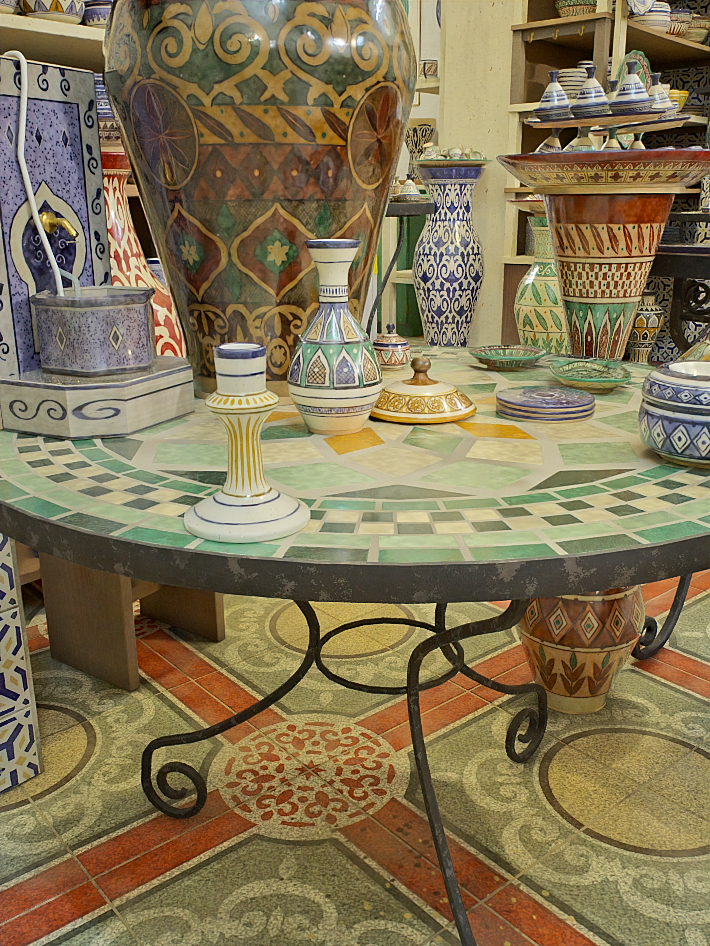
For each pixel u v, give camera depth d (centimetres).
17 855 111.2
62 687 149.6
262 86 79.6
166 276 95.2
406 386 88.6
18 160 82.7
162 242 92.2
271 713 141.6
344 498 65.3
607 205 115.3
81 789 123.6
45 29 153.5
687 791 122.3
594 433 82.9
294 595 54.6
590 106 113.8
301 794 122.3
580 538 57.3
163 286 143.3
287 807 119.7
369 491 66.8
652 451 76.9
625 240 117.4
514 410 87.8
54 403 80.9
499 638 165.3
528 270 313.6
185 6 78.7
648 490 66.6
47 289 87.8
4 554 115.9
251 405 56.2
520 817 117.4
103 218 93.4
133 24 81.7
